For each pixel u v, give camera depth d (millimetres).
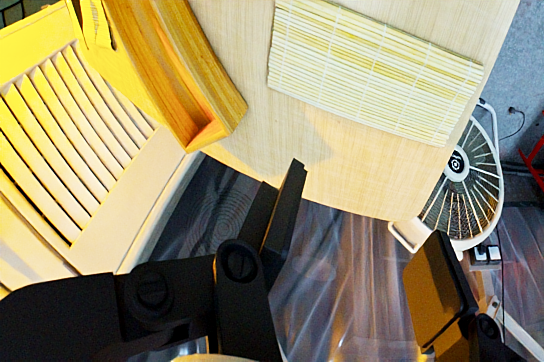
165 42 235
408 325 1471
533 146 1412
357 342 739
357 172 338
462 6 251
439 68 262
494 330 59
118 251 171
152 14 218
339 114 284
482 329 57
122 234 197
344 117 297
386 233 1721
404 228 679
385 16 251
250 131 306
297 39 249
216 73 247
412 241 685
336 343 1182
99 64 252
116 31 179
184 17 216
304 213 1610
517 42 1126
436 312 69
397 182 349
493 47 270
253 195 1273
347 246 1820
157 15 180
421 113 286
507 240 1918
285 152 321
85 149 194
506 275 2050
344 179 344
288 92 267
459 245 654
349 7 245
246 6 238
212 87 234
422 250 96
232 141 315
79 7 175
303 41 250
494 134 1133
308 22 239
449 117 289
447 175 795
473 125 1035
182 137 256
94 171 199
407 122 293
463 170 834
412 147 321
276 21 238
